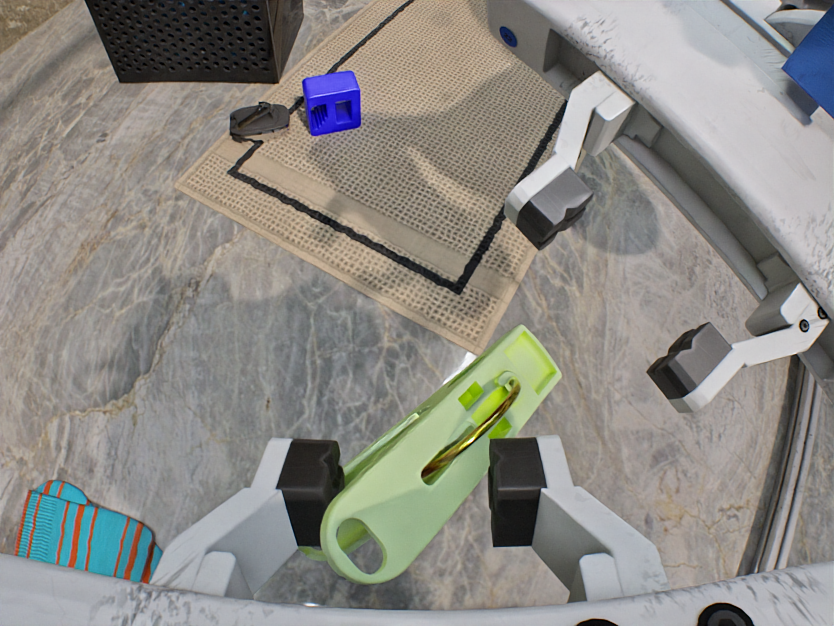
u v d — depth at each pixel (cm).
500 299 42.0
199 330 39.6
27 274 40.6
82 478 33.7
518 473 9.6
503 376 12.8
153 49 47.1
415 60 54.3
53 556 30.1
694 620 5.4
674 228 46.8
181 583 7.3
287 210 44.6
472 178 47.2
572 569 8.7
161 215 44.0
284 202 44.9
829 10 9.7
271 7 43.9
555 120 51.5
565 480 9.3
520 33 15.2
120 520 32.4
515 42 15.8
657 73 12.3
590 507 8.6
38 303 39.5
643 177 49.3
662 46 12.5
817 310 11.2
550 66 15.9
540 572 33.2
